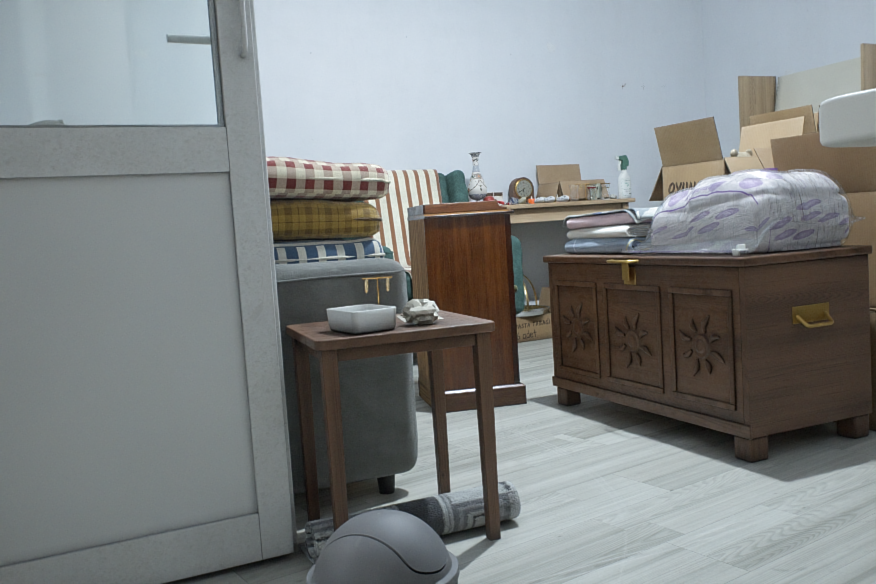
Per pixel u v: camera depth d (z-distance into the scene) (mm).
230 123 1579
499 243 2914
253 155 1601
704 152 2842
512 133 4863
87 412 1499
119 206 1509
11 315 1439
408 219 3139
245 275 1604
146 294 1536
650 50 5243
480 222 2894
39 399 1464
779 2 4824
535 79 4910
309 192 2016
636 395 2497
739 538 1628
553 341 2902
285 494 1657
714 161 2816
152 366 1546
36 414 1463
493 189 4828
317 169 2019
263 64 4250
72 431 1490
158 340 1549
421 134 4627
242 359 1620
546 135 4959
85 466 1502
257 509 1642
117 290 1513
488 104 4790
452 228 2874
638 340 2458
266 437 1635
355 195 2093
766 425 2105
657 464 2142
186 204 1561
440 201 4408
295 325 1834
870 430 2327
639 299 2441
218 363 1600
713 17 5310
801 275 2131
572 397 2877
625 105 5184
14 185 1432
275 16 4264
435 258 2868
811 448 2193
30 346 1454
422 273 2955
